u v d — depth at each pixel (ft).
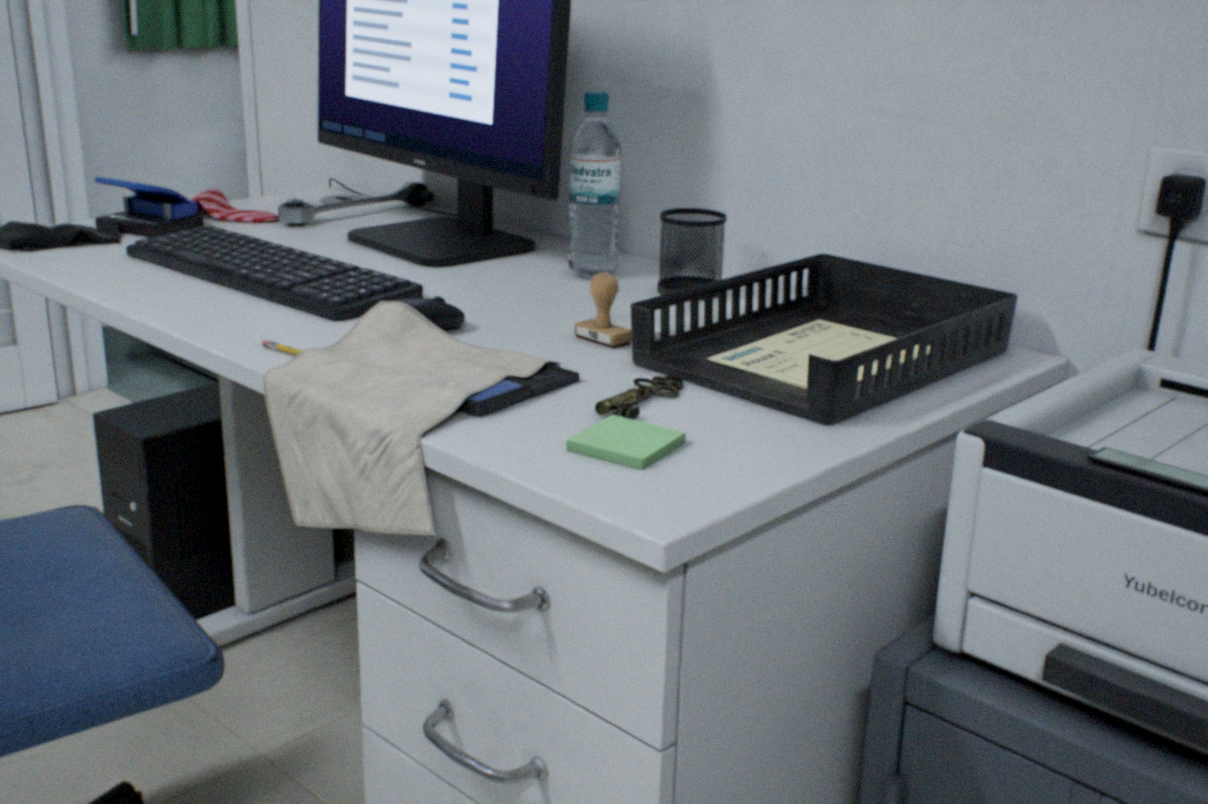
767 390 4.193
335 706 6.726
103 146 11.317
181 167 11.883
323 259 5.398
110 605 4.592
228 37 11.784
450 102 5.627
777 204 5.381
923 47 4.773
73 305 5.171
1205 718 3.165
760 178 5.412
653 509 3.342
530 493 3.466
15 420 10.413
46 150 10.300
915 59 4.806
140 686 4.194
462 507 3.802
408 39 5.787
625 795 3.579
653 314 4.477
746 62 5.330
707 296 4.672
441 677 4.079
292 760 6.289
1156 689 3.277
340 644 7.301
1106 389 4.022
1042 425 3.742
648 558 3.206
